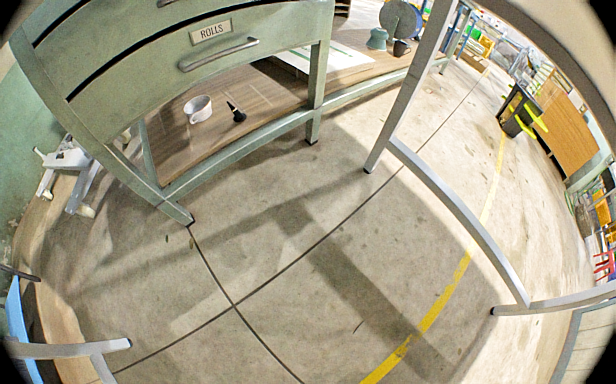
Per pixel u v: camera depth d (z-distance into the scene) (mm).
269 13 258
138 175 343
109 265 496
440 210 685
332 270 575
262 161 762
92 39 90
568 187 802
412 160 522
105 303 412
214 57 239
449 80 1343
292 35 331
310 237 625
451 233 636
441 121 976
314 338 468
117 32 116
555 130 833
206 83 690
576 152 603
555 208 710
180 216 545
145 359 347
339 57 733
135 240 568
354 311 511
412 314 496
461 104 1136
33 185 525
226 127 554
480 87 1460
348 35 1056
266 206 671
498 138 996
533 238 601
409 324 480
